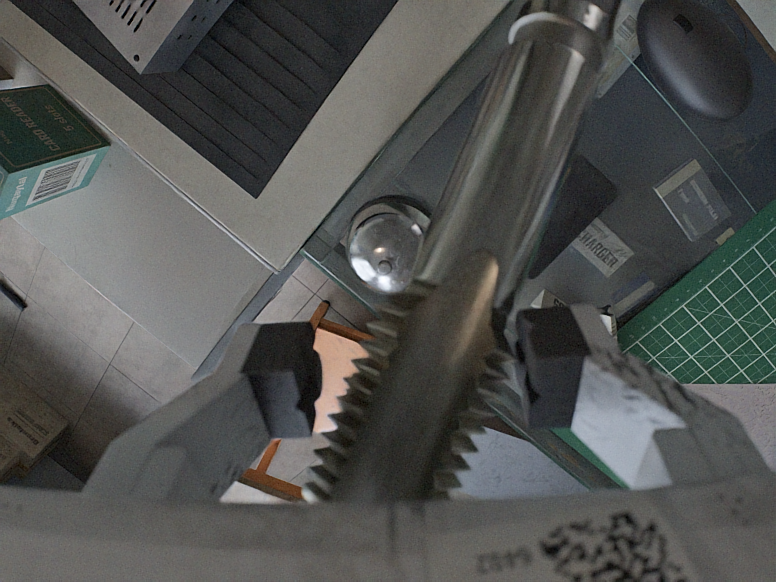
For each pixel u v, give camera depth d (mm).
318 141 379
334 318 1575
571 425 84
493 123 86
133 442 67
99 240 575
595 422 77
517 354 93
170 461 63
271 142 381
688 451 55
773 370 398
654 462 57
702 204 501
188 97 375
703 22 269
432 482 77
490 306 83
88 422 2044
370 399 79
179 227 548
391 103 358
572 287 782
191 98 375
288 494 885
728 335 391
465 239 83
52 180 458
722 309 382
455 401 82
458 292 84
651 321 397
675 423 61
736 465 52
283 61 352
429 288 83
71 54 375
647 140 662
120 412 1969
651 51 293
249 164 393
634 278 754
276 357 83
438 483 77
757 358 395
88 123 506
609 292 774
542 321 84
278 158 387
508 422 479
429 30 330
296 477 1952
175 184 416
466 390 81
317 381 96
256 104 369
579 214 534
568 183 521
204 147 392
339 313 1564
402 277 369
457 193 86
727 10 564
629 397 68
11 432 1838
